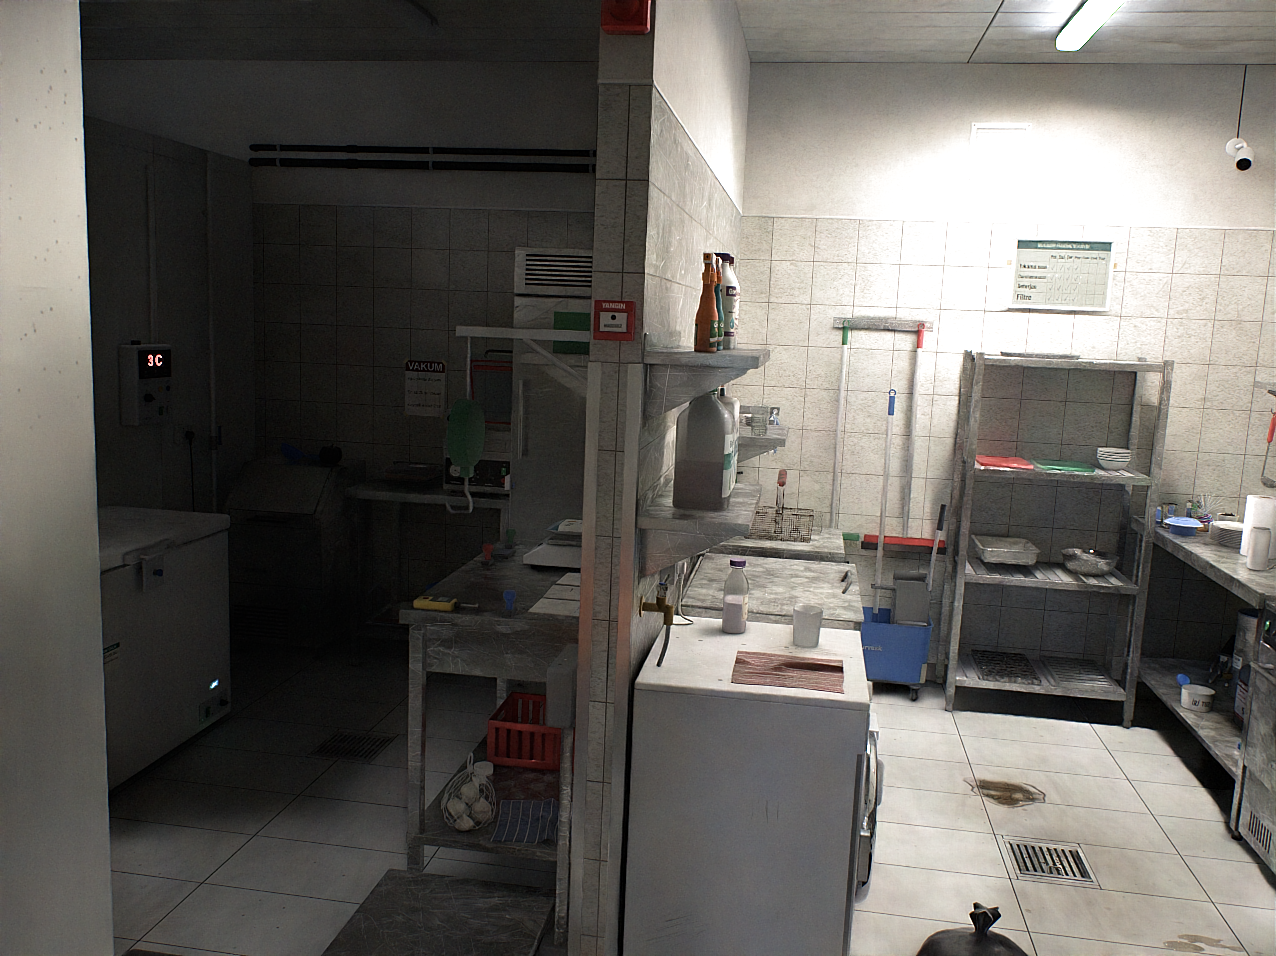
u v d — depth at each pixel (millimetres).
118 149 4404
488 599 3165
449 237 5335
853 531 5217
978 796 3967
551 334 2586
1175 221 4784
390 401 5508
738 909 2579
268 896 3100
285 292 5515
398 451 5540
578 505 4646
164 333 4797
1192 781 4182
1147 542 4590
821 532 4194
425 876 3093
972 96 4847
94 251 4299
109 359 4434
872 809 2599
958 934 2510
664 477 2853
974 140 4858
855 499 5193
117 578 3592
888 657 4942
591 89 5117
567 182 5199
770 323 5138
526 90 5168
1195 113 4709
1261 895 3340
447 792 3413
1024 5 3948
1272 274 4751
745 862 2559
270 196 5455
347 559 5362
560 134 5172
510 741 3607
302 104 5358
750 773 2525
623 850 2621
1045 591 5109
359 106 5312
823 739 2484
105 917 680
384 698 4708
